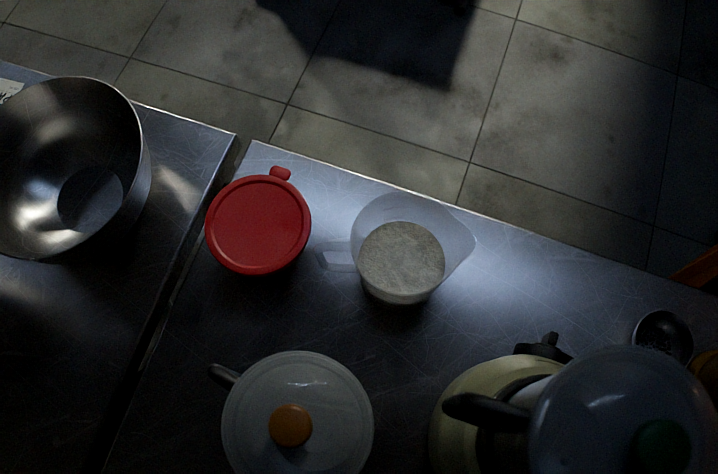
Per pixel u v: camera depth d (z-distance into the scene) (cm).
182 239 73.6
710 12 194.9
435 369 68.4
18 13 191.7
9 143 70.4
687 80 184.0
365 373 68.2
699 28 192.0
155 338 105.5
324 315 70.5
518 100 179.7
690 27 192.0
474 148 173.9
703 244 164.2
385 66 183.3
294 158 77.6
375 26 188.7
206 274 72.0
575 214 166.8
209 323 69.9
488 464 49.3
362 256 66.4
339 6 191.5
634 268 72.9
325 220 74.6
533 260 73.1
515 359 58.2
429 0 192.9
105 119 74.8
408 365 68.6
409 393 67.4
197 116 176.5
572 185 170.0
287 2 192.1
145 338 70.7
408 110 177.8
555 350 59.5
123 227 66.4
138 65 183.2
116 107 71.5
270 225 65.1
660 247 163.6
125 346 68.7
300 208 65.7
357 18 189.8
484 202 167.7
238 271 63.0
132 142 74.9
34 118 71.4
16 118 69.4
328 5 191.7
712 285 131.4
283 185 66.6
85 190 75.6
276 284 71.8
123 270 72.1
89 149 76.5
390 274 65.7
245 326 69.9
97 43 186.4
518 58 185.2
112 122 74.8
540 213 166.8
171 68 182.7
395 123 176.2
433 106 178.4
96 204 74.9
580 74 183.6
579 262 73.1
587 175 171.2
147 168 68.3
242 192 66.4
